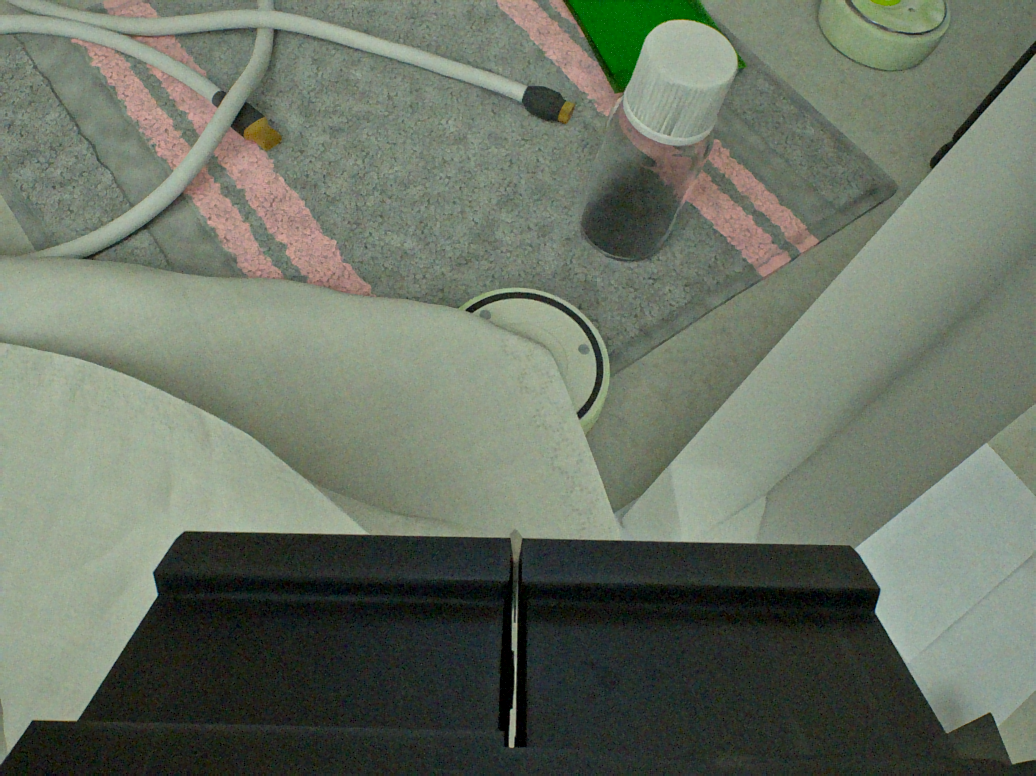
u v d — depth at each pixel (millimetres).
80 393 228
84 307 254
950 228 126
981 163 111
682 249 323
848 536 177
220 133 298
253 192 308
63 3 343
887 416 174
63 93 317
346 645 51
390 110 336
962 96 394
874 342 160
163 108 320
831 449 200
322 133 325
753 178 346
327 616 54
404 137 330
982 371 139
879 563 277
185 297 257
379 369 258
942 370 155
